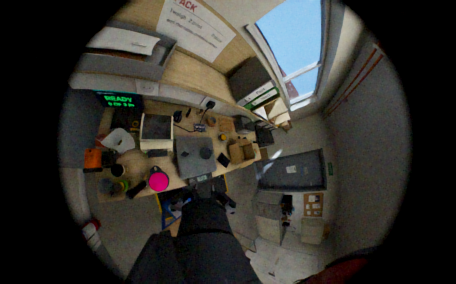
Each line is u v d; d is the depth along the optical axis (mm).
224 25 150
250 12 110
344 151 807
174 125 527
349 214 470
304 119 1654
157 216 686
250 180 2436
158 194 818
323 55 282
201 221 66
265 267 816
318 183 1486
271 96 391
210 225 63
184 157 496
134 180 265
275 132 2230
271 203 1745
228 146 884
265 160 2460
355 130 472
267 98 407
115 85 89
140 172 303
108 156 163
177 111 541
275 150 2249
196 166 541
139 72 99
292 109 1177
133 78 115
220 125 862
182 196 130
